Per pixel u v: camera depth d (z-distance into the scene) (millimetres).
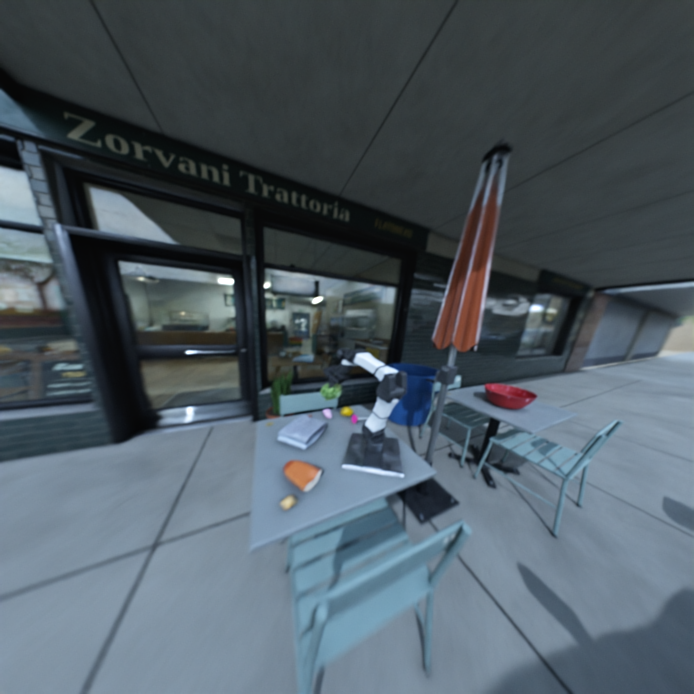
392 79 874
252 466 1365
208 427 1821
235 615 678
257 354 1800
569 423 2246
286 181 1522
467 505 1142
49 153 1080
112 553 835
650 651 642
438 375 1081
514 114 992
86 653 589
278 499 541
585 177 1369
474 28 715
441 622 684
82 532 909
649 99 903
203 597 718
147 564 806
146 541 885
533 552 914
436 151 1221
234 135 1178
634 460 1630
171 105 1026
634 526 1063
